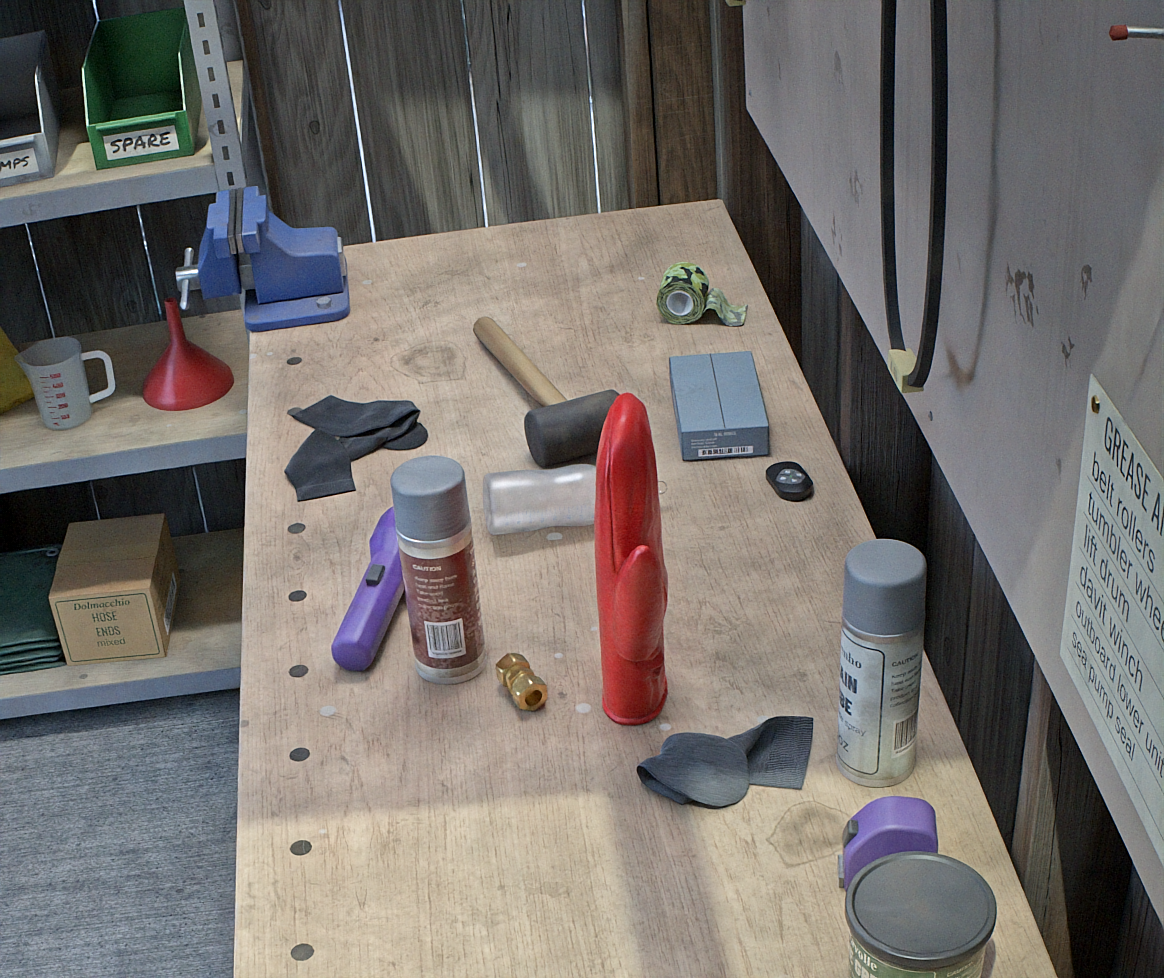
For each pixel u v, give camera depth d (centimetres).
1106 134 98.9
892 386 182.3
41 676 316.6
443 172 306.1
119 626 311.3
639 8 278.7
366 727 168.6
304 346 223.5
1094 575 112.6
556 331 217.2
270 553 191.5
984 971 136.6
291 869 156.5
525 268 230.5
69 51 291.7
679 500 187.7
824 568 175.8
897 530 193.5
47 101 262.6
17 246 314.1
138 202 256.9
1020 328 120.6
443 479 159.4
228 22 280.0
